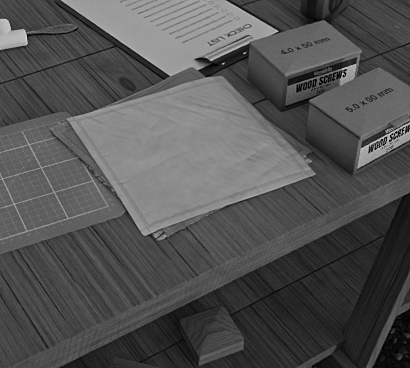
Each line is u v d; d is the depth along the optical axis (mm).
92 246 1024
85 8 1437
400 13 1470
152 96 1253
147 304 966
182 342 1533
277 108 1248
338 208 1092
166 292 975
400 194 1162
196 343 1500
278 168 1140
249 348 1528
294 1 1489
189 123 1207
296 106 1252
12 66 1306
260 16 1446
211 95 1260
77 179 1112
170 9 1444
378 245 1736
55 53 1338
